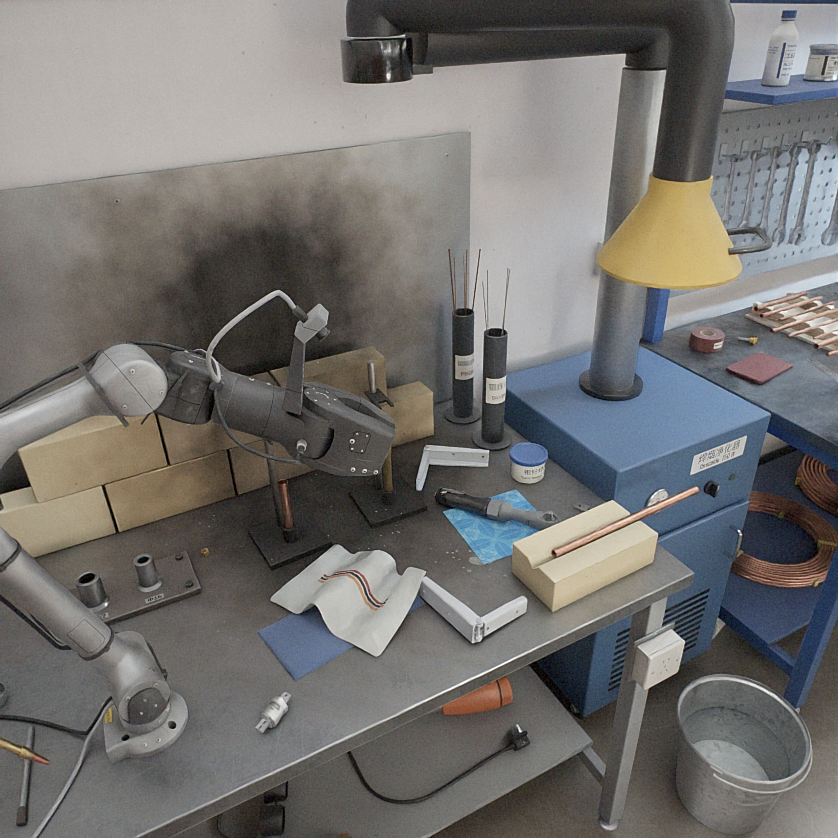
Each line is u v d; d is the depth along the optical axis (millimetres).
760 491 2493
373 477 1532
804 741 1594
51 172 1196
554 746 1684
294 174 1378
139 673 937
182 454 1387
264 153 1345
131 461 1344
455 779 1612
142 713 930
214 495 1461
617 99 1667
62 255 1249
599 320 1617
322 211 1437
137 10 1153
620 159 1429
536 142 1615
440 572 1280
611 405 1646
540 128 1604
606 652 1725
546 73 1550
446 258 1626
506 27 1098
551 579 1167
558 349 1938
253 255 1411
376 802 1579
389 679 1085
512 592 1233
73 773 961
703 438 1520
